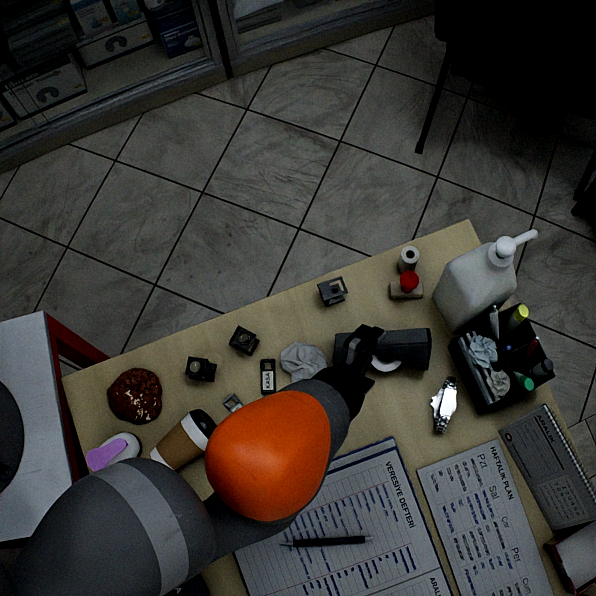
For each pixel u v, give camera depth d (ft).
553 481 3.131
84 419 3.597
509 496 3.317
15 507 3.406
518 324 3.280
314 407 2.507
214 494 2.556
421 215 6.467
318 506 3.337
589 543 3.136
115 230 6.620
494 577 3.199
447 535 3.283
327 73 7.003
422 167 6.611
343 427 2.610
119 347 6.268
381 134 6.746
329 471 3.430
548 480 3.166
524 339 3.404
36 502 3.409
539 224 6.366
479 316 3.380
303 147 6.754
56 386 3.625
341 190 6.589
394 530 3.276
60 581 1.736
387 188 6.567
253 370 3.621
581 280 6.175
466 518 3.301
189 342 3.687
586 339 6.007
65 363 6.258
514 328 3.355
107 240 6.594
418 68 6.961
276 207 6.578
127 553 1.785
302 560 3.261
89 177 6.819
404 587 3.187
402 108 6.823
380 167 6.638
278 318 3.696
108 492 1.870
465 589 3.193
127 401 3.552
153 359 3.672
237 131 6.856
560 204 6.413
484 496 3.327
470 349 3.258
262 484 2.189
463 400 3.503
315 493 2.401
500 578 3.195
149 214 6.645
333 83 6.960
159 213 6.641
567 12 5.221
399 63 6.992
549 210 6.402
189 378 3.626
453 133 6.709
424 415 3.494
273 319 3.696
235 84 7.031
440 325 3.628
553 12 5.226
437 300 3.581
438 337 3.610
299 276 6.360
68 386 3.656
